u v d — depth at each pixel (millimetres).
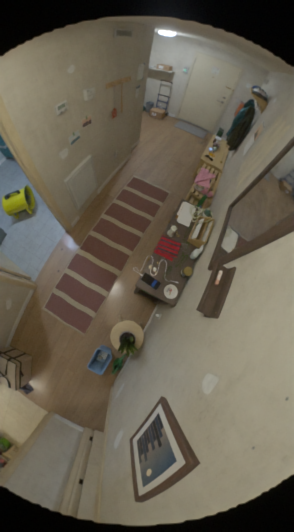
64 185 1486
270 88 673
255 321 389
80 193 1780
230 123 2434
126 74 922
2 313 1416
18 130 633
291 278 317
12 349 1647
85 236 2132
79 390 1704
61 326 1866
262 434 147
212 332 583
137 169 2450
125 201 2287
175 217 1403
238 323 462
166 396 590
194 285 1091
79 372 1762
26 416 1481
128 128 1818
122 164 2396
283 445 83
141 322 1935
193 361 587
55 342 1814
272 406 180
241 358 361
